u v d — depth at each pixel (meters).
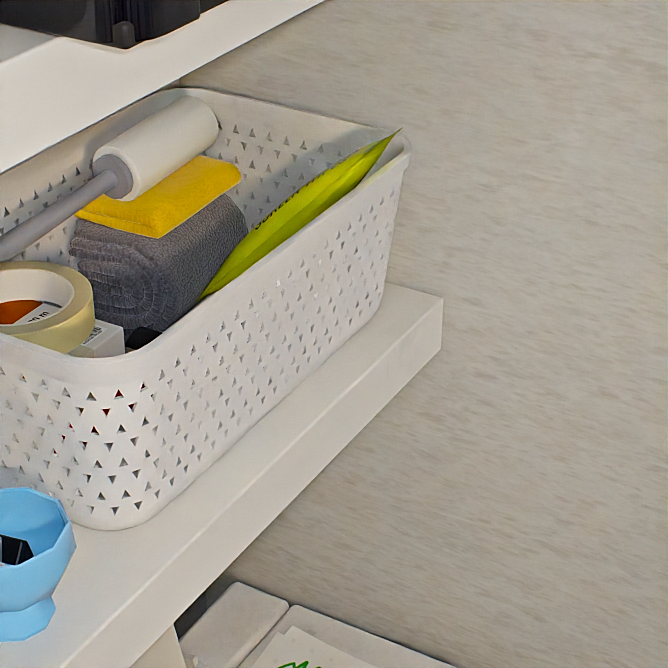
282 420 1.016
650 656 1.239
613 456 1.163
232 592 1.401
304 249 0.965
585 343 1.127
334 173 1.022
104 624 0.834
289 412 1.025
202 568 0.922
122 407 0.836
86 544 0.896
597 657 1.271
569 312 1.122
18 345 0.825
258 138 1.163
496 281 1.143
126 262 1.069
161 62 0.734
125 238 1.056
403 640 1.388
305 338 1.021
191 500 0.936
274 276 0.938
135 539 0.901
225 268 1.075
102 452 0.854
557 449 1.189
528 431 1.195
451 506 1.277
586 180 1.062
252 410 0.983
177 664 1.304
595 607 1.246
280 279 0.948
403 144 1.081
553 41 1.025
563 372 1.151
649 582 1.203
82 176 1.104
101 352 0.976
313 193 1.031
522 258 1.121
